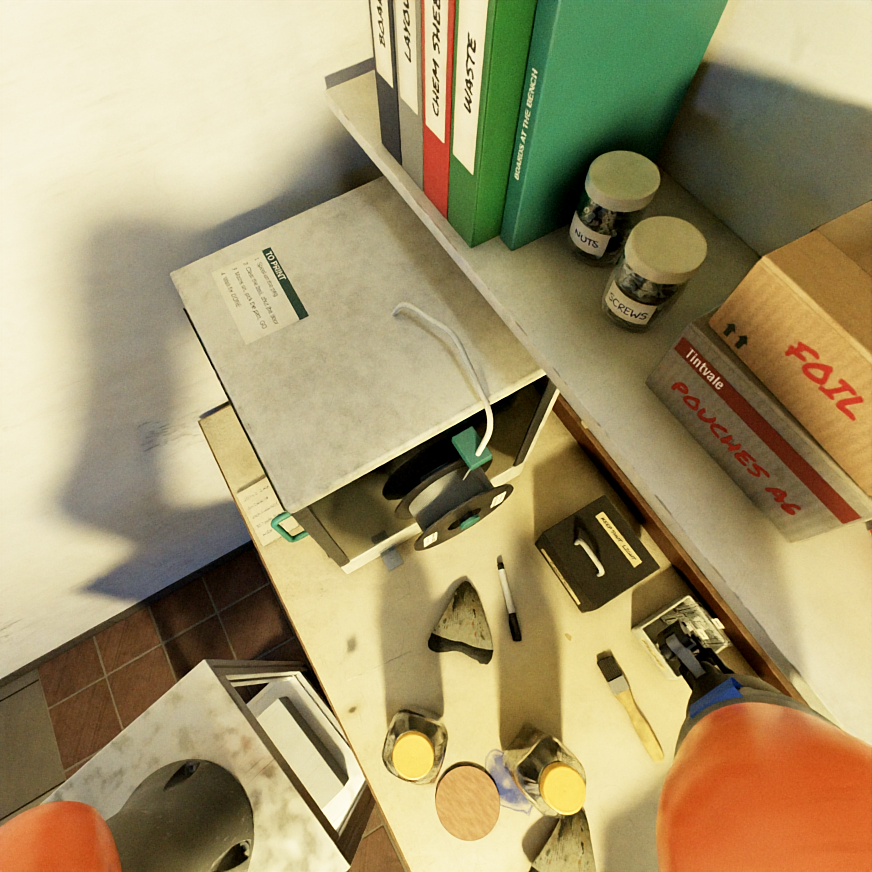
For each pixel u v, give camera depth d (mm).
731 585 390
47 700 1728
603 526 874
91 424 955
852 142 397
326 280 668
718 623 786
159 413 1029
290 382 613
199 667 976
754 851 185
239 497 1008
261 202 760
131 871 671
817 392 317
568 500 984
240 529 1710
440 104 438
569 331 481
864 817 178
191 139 637
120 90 559
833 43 378
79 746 1672
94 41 515
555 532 874
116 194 645
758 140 456
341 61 653
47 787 1631
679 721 836
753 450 382
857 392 295
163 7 521
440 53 402
